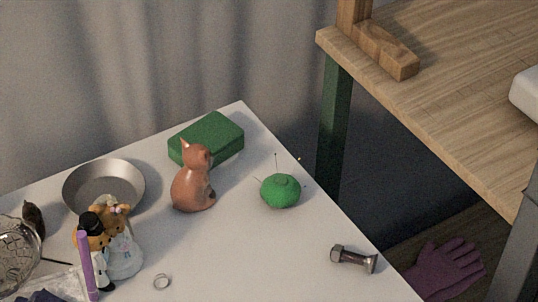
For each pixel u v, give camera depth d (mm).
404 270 1774
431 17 1292
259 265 1053
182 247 1070
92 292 989
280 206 1100
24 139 1180
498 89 1178
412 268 1775
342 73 1287
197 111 1351
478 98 1163
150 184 1144
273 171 1166
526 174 1064
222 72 1326
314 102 1507
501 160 1080
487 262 1811
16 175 1215
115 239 1006
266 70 1381
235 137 1166
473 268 1778
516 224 931
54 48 1109
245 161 1179
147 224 1095
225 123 1186
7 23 1044
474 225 1882
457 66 1211
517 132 1117
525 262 944
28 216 1056
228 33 1278
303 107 1499
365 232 1928
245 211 1114
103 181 1142
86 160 1276
